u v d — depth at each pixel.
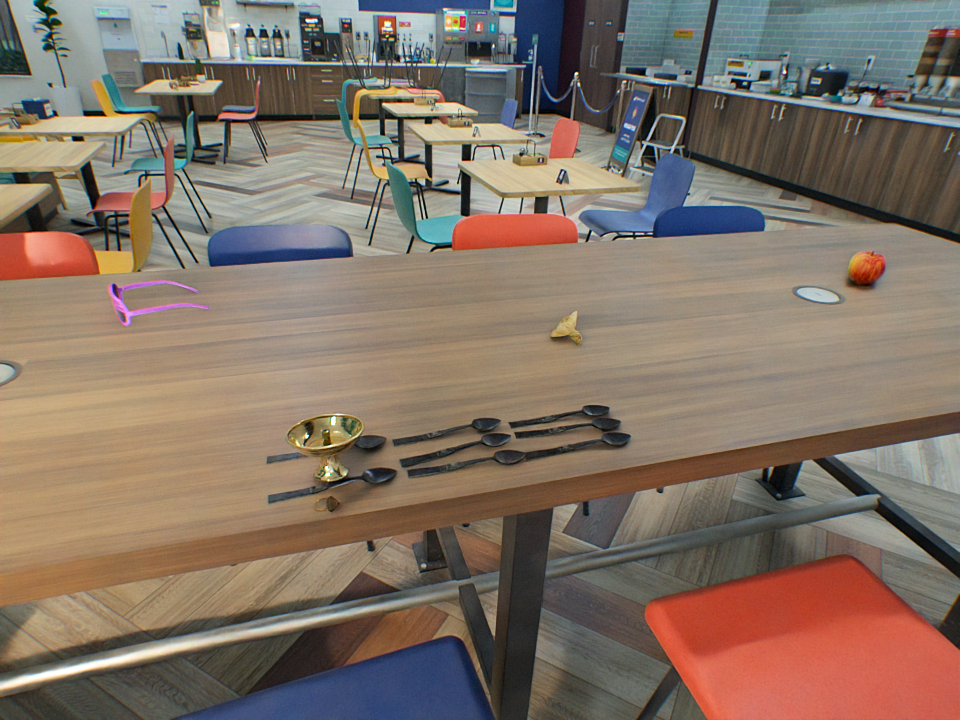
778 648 0.876
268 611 1.683
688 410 0.924
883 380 1.022
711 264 1.512
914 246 1.691
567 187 2.954
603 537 1.965
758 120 6.663
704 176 6.981
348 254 1.818
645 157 6.682
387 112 10.228
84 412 0.876
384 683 0.813
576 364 1.041
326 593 1.742
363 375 0.990
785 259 1.563
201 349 1.052
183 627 1.630
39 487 0.735
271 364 1.013
